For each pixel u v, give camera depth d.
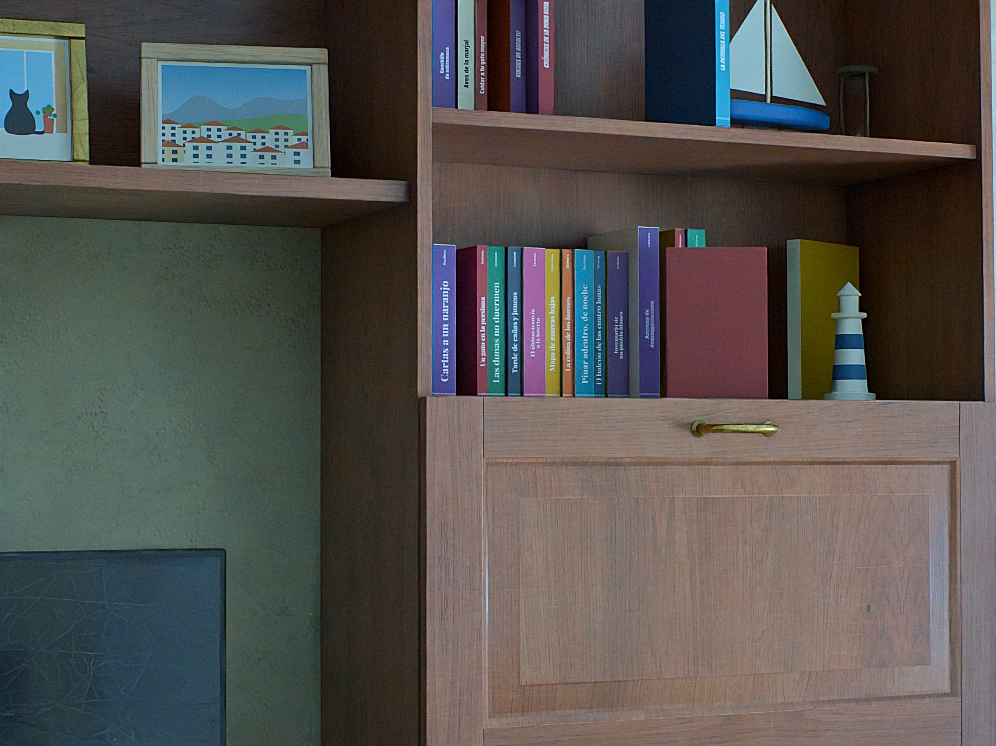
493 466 2.493
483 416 2.482
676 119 2.720
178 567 2.503
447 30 2.689
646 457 2.565
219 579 2.523
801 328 2.917
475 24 2.700
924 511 2.722
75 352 2.691
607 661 2.536
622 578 2.548
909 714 2.702
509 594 2.492
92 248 2.704
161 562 2.496
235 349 2.775
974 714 2.741
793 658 2.638
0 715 2.415
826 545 2.662
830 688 2.664
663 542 2.571
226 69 2.564
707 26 2.665
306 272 2.817
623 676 2.544
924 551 2.720
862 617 2.680
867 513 2.688
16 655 2.425
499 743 2.476
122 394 2.714
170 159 2.523
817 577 2.655
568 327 2.738
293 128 2.563
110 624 2.469
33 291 2.673
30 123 2.480
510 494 2.496
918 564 2.716
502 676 2.486
